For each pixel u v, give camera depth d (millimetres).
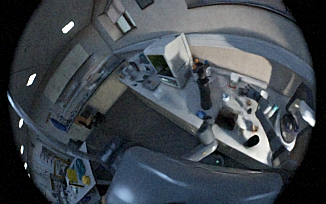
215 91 781
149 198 73
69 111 2368
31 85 689
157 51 726
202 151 346
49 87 1455
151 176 95
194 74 866
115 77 2753
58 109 2009
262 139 355
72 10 618
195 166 111
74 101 2454
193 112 765
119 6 1142
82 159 988
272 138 202
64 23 739
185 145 1348
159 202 66
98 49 2520
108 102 2847
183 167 102
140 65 1432
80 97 2594
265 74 470
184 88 969
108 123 2537
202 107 729
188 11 572
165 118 1828
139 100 2516
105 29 1806
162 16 772
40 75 1056
